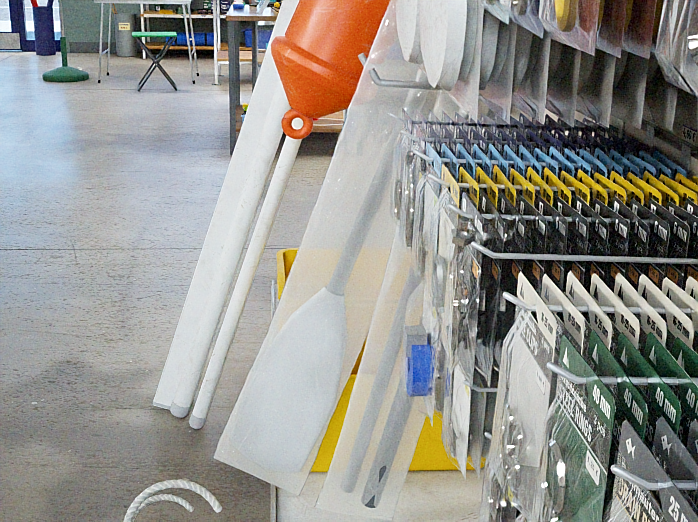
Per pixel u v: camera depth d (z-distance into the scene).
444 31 0.859
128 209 4.399
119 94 7.380
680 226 0.780
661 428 0.443
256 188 2.332
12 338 3.004
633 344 0.569
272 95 2.316
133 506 1.716
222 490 2.222
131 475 2.272
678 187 0.903
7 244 3.880
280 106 2.268
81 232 4.055
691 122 0.906
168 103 7.049
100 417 2.537
